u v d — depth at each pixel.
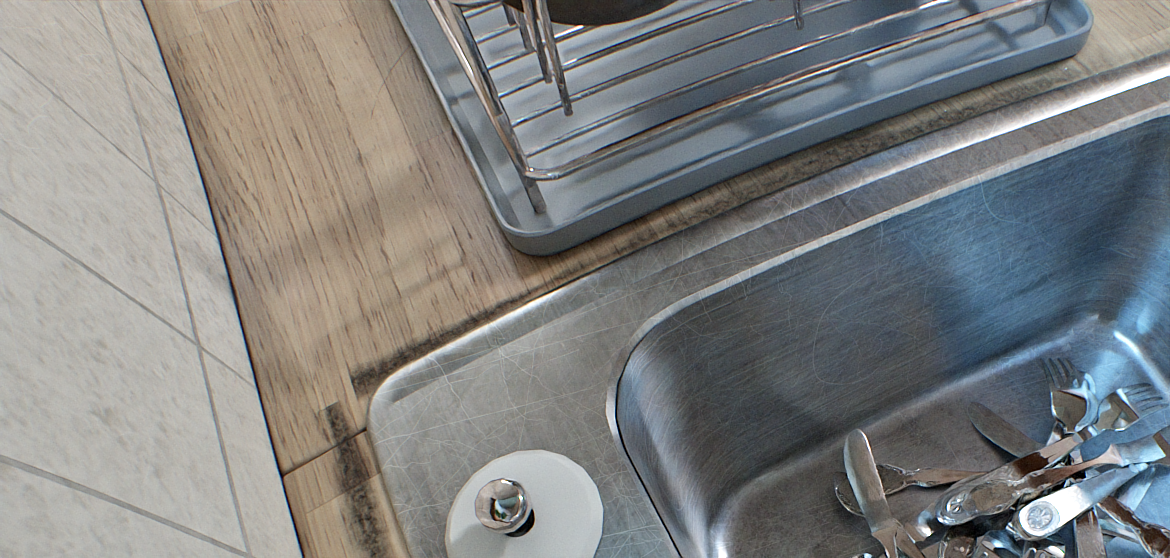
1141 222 0.409
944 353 0.450
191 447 0.224
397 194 0.323
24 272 0.186
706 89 0.335
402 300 0.303
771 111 0.329
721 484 0.441
